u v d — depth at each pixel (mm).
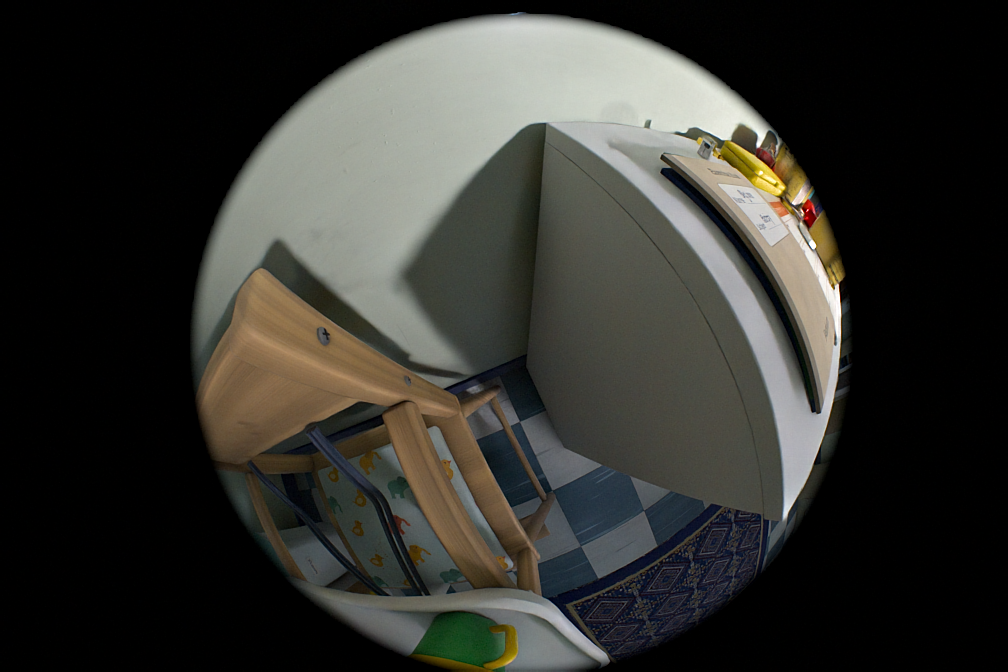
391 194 174
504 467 834
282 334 61
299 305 77
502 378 945
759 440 80
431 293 345
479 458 340
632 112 157
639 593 582
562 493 799
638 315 173
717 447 119
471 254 309
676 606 483
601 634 472
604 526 744
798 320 70
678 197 114
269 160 56
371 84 63
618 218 144
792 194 171
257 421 94
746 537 588
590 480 814
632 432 255
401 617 91
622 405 260
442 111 119
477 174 198
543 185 217
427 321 408
